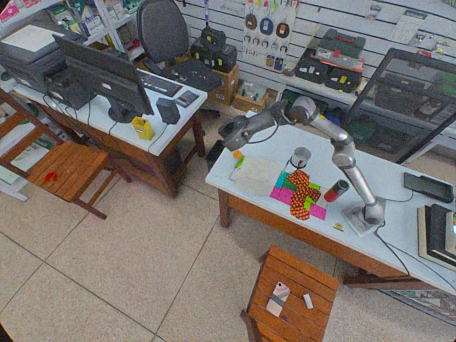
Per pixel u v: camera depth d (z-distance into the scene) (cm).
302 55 180.2
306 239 113.1
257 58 221.0
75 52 99.4
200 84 177.5
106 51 137.7
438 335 133.3
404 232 93.5
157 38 168.7
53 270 144.9
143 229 162.6
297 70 188.7
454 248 78.3
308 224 93.7
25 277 141.9
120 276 144.6
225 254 155.3
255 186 102.0
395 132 120.1
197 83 178.0
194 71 187.2
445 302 126.8
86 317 131.7
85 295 137.9
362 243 90.1
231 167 108.4
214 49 174.0
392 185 106.6
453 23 139.0
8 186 161.4
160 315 133.7
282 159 112.6
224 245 158.8
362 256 98.3
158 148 113.1
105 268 146.9
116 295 138.5
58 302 135.2
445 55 154.8
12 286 138.6
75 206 170.2
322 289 106.4
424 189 104.1
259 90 234.3
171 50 182.3
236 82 233.4
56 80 116.4
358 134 131.1
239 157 107.7
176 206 174.0
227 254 155.4
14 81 135.6
